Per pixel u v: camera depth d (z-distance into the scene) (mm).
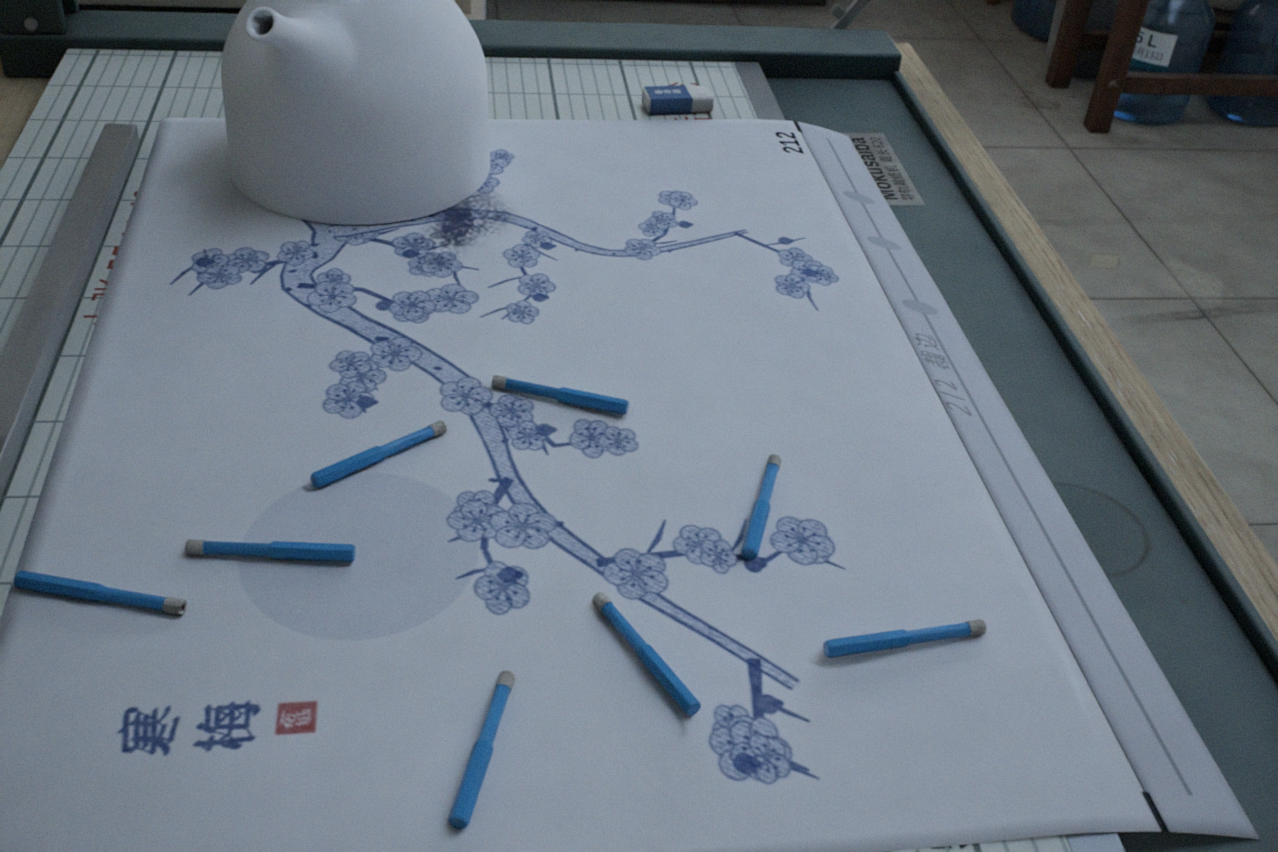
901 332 684
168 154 780
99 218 695
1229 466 2014
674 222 758
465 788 436
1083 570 562
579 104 874
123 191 742
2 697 460
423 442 586
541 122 849
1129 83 2876
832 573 538
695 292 700
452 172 741
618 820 438
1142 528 591
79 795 431
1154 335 2293
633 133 845
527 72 909
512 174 790
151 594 503
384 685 476
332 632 494
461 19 737
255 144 717
